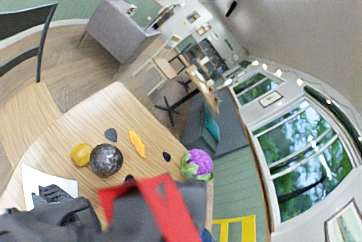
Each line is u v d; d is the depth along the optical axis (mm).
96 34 979
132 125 398
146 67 2200
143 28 3028
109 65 1434
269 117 1578
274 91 1798
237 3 2030
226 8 2885
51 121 361
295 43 1249
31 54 192
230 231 741
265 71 2579
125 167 302
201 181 103
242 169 1239
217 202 1103
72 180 172
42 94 347
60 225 77
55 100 707
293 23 956
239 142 1544
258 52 3250
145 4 1996
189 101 3049
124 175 287
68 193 148
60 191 128
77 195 163
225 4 2686
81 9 952
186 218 55
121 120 370
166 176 70
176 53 4661
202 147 1595
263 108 1752
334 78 664
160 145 457
